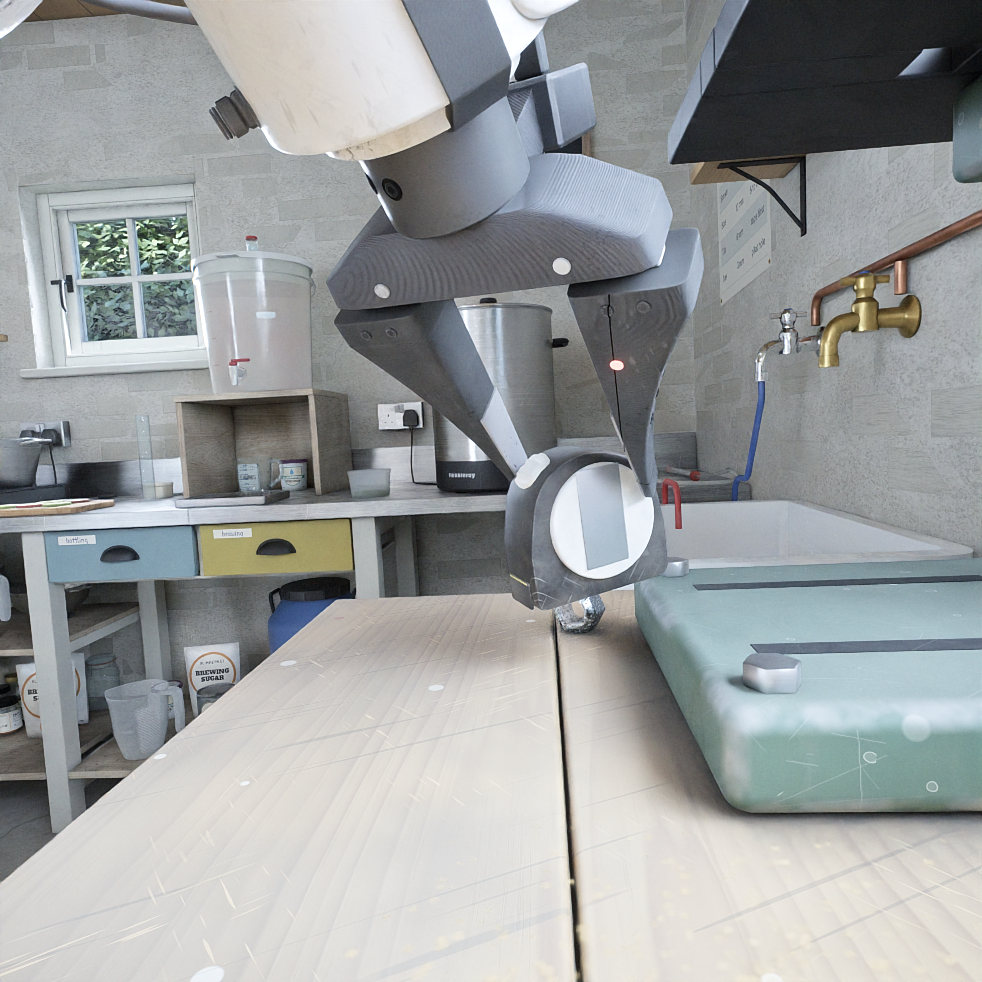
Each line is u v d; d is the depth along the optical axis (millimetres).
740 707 211
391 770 252
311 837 213
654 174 2205
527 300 2263
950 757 202
